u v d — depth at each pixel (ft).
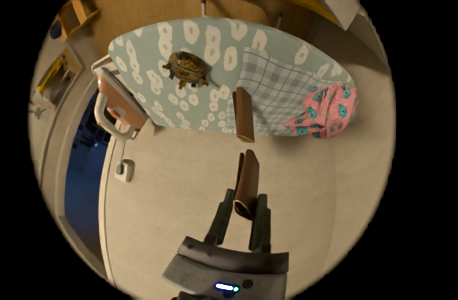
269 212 0.291
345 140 1.122
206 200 1.246
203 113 1.144
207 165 1.474
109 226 0.776
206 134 1.691
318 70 0.500
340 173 1.076
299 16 1.643
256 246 0.188
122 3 1.440
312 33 1.772
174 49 0.565
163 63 0.651
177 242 0.908
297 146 1.578
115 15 1.693
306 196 1.143
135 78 0.758
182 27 0.450
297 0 0.356
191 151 1.563
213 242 0.209
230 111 1.066
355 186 0.557
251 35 0.459
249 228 1.029
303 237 0.758
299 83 0.648
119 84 0.859
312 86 0.630
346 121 0.560
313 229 0.778
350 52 0.728
